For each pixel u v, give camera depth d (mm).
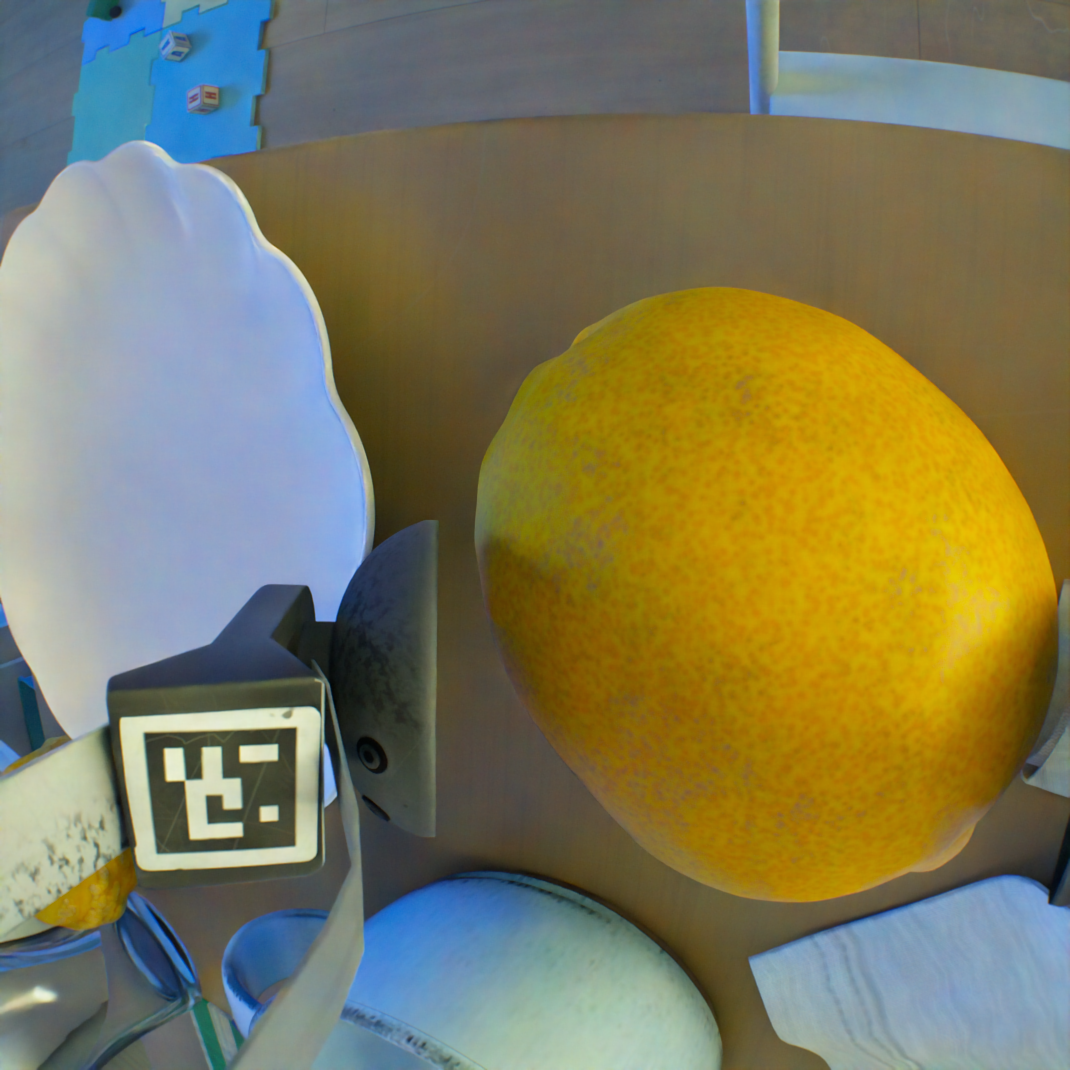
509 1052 136
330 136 1070
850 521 81
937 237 122
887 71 510
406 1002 144
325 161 180
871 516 81
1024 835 134
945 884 144
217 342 200
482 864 204
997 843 137
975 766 81
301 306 168
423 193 169
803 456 83
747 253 139
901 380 89
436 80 969
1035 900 129
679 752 88
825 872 88
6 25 1491
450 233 168
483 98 944
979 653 79
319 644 99
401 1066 210
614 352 99
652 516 86
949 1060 141
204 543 219
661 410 90
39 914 242
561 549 93
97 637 261
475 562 183
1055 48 608
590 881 188
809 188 131
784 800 83
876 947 151
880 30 699
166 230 198
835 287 133
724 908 171
